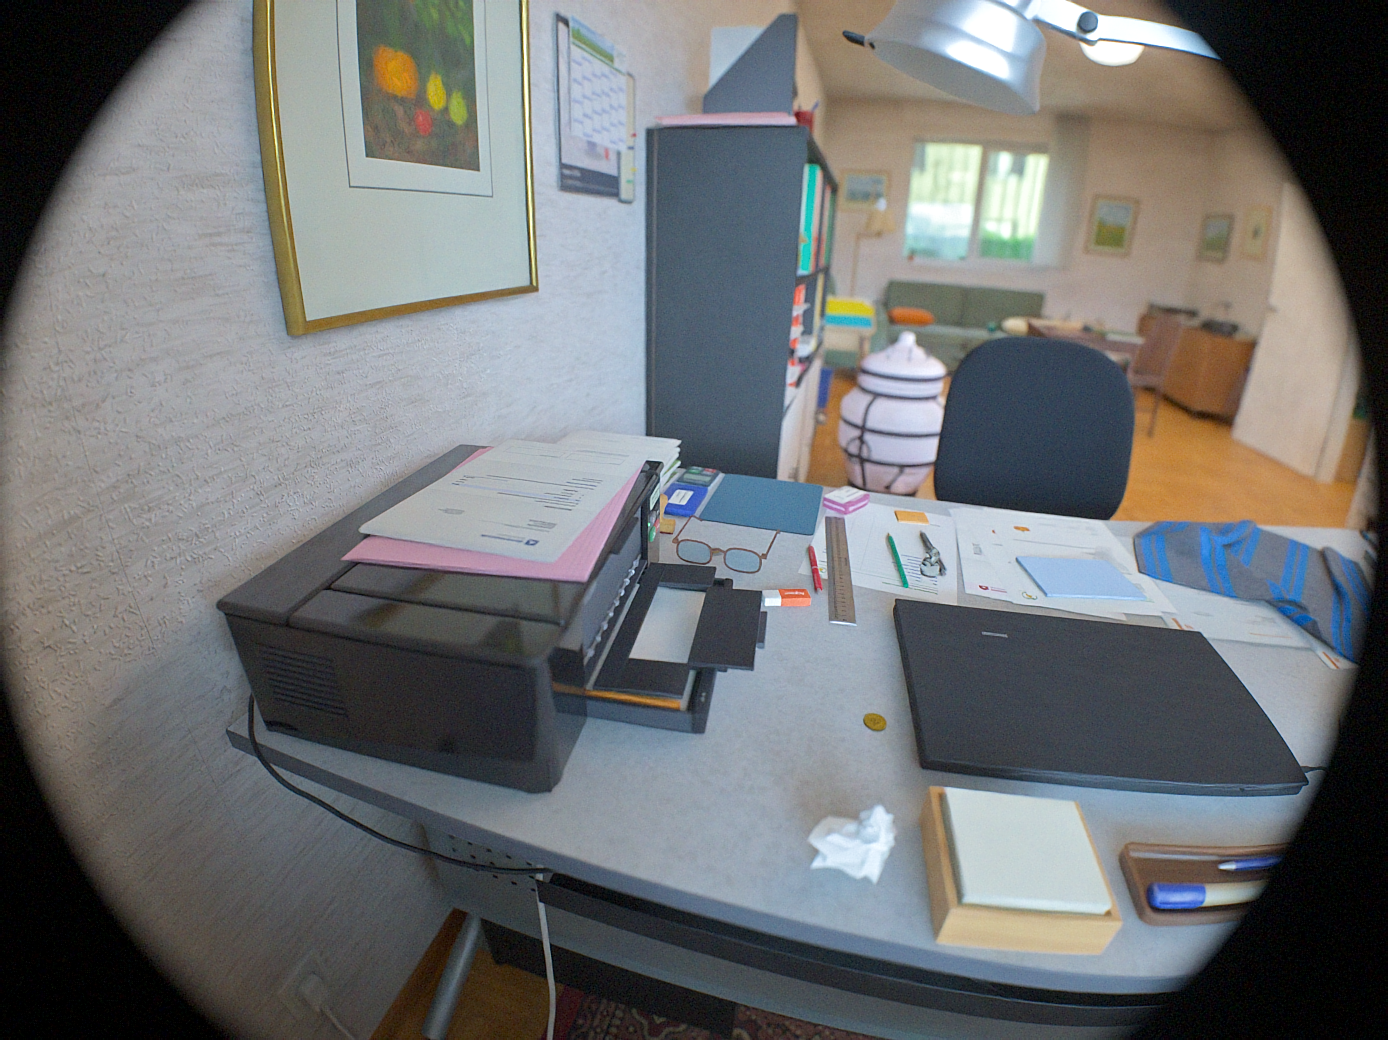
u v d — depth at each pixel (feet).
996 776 1.670
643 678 1.847
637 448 3.684
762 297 5.049
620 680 1.842
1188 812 1.524
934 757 1.672
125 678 1.562
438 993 2.952
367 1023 2.737
